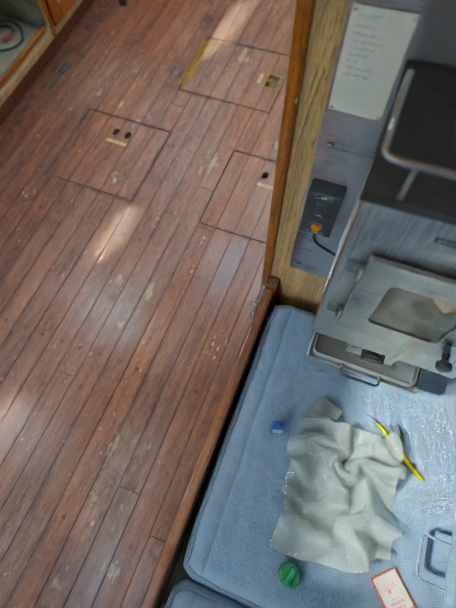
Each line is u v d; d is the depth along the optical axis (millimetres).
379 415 999
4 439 1441
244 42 2196
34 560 1300
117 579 1274
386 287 580
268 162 1887
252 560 891
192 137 1955
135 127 1987
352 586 871
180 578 974
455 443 970
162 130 1976
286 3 2304
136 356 1543
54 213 1804
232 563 891
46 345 1570
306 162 767
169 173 1876
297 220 906
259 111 2007
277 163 783
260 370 1055
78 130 1987
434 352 679
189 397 1479
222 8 2303
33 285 1670
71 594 1264
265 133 1953
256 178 1854
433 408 1000
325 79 627
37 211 1810
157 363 1530
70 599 1259
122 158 1916
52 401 1487
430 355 691
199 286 1650
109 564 1289
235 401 1108
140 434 1434
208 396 1478
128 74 2125
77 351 1557
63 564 1293
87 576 1279
